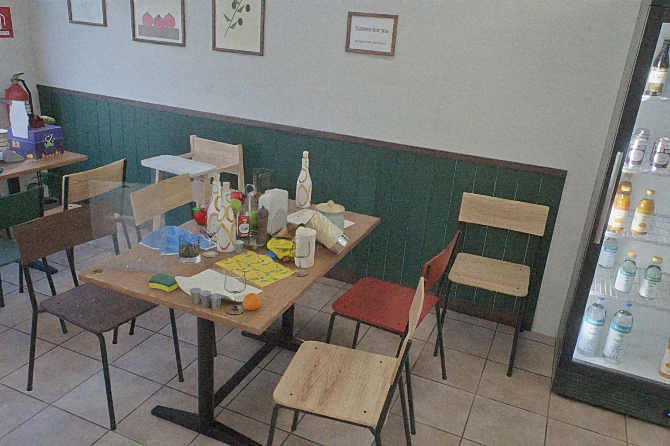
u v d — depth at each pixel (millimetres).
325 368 2053
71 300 2377
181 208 4123
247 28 3476
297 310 3339
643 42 2152
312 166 3575
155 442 2262
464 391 2725
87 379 2603
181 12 3617
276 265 2163
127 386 2574
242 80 3606
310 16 3293
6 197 2525
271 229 2452
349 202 3544
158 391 2556
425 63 3105
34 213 2696
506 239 3211
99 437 2267
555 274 3165
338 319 3276
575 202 3006
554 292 3198
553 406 2671
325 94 3402
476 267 3017
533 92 2927
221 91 3694
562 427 2536
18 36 4132
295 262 2176
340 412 1833
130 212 4343
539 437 2461
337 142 3454
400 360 1653
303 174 2781
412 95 3188
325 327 3181
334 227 2266
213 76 3685
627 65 2538
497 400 2680
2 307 3133
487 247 3267
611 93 2785
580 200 2993
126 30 3856
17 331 2925
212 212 2301
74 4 3963
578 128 2892
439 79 3100
